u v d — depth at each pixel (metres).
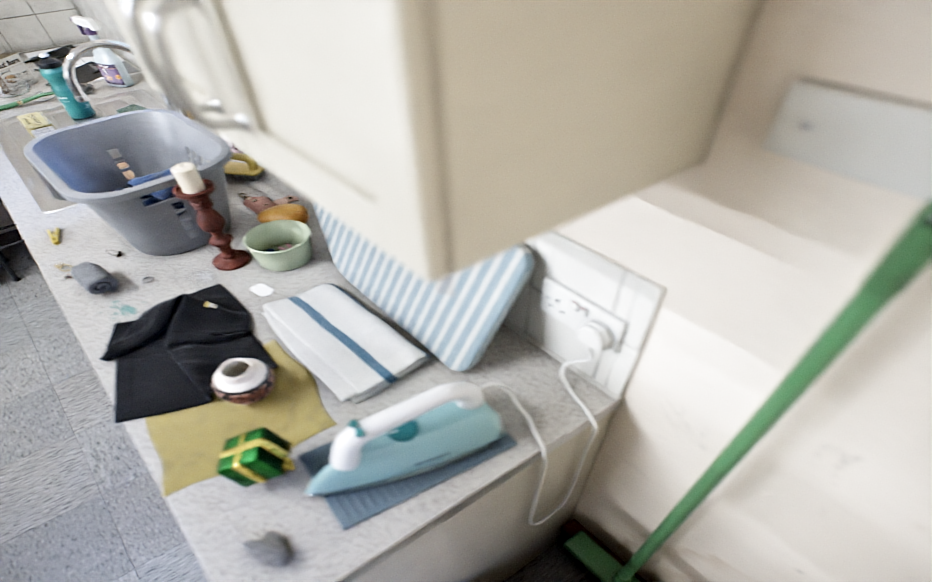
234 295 1.125
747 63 0.459
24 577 1.517
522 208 0.417
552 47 0.328
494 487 0.819
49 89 2.057
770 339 0.607
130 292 1.142
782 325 0.584
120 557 1.546
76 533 1.604
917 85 0.384
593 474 1.169
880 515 0.635
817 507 0.706
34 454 1.812
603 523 1.286
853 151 0.420
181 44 0.565
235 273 1.179
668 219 0.619
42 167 1.111
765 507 0.787
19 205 1.424
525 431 0.856
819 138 0.433
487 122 0.338
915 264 0.380
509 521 1.039
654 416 0.867
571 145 0.401
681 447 0.860
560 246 0.784
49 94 1.935
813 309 0.545
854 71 0.407
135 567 1.524
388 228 0.412
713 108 0.483
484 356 0.977
